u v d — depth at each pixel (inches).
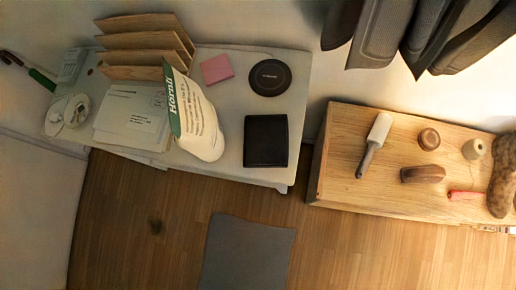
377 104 29.78
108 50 20.69
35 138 41.66
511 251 39.41
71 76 24.67
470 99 22.26
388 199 27.11
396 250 44.44
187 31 22.84
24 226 39.11
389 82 24.36
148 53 20.25
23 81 36.31
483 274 39.65
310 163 51.00
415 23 11.25
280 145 19.43
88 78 25.02
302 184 50.20
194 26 21.92
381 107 30.27
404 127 28.82
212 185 52.51
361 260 45.03
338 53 22.00
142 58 21.27
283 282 45.78
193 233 50.57
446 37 10.82
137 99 22.83
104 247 52.22
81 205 55.64
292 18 18.82
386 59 14.71
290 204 49.56
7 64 31.48
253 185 51.42
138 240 51.63
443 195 26.16
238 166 20.18
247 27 21.03
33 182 41.33
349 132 29.61
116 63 22.85
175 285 48.29
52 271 46.44
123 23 19.74
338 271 45.15
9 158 35.05
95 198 55.53
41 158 42.99
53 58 31.61
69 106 23.53
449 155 27.14
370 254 45.06
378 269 44.08
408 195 26.86
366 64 15.35
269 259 47.23
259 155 19.45
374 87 26.15
